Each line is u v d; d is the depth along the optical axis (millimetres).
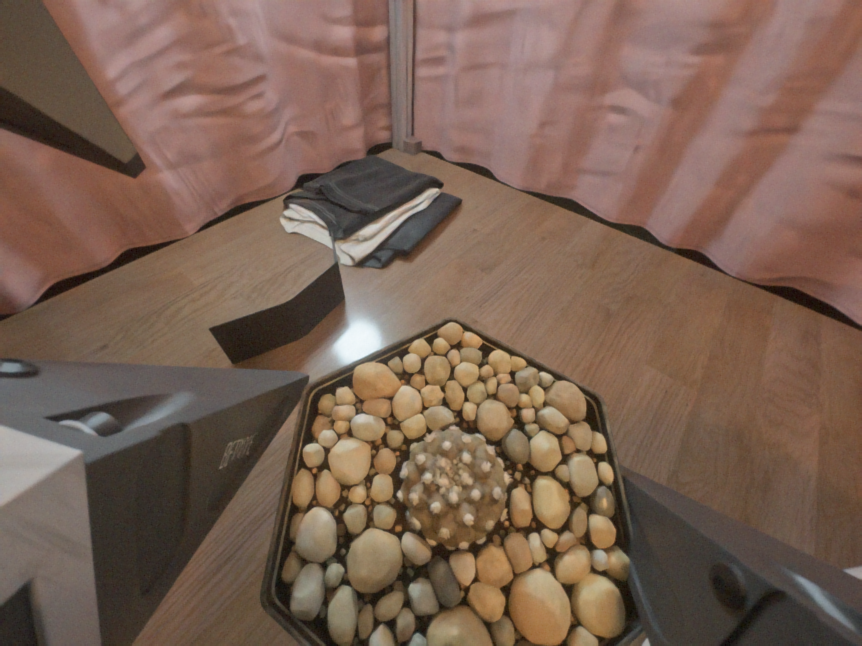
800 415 343
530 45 503
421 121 699
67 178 397
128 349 370
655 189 522
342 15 533
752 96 391
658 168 499
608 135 522
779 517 279
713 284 475
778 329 422
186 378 64
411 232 505
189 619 226
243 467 70
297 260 480
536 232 545
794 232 421
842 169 366
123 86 378
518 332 405
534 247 518
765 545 59
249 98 485
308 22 497
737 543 57
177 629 222
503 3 512
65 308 407
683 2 389
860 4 312
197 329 392
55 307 407
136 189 440
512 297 444
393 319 412
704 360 386
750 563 50
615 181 538
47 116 68
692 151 468
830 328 426
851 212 389
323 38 534
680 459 310
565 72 494
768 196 430
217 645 218
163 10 385
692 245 525
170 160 452
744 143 414
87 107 71
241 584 240
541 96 526
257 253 488
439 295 442
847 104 349
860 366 387
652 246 531
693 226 501
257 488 283
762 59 376
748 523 275
